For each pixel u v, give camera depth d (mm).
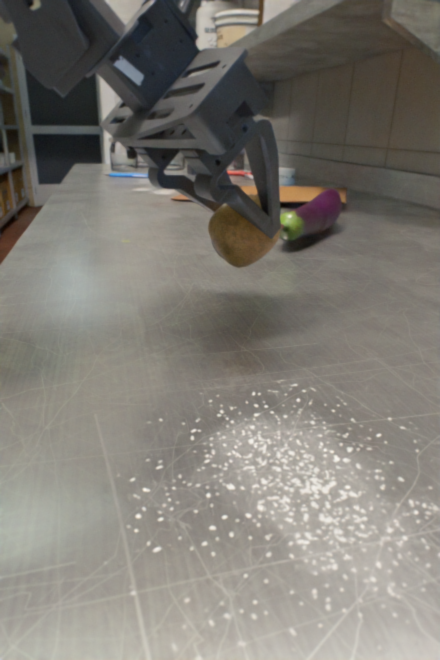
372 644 113
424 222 688
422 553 139
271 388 229
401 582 130
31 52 207
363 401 220
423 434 196
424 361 260
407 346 279
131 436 191
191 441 189
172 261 444
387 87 953
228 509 155
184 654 110
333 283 392
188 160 241
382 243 543
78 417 202
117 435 191
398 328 304
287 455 182
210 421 202
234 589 127
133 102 244
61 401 214
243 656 110
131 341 276
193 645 113
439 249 523
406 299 359
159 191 942
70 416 203
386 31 735
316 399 221
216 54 216
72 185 1015
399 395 226
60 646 111
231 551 139
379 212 763
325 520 151
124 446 185
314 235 574
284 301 347
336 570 134
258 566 134
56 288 363
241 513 153
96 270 411
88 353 260
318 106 1267
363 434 196
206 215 688
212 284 381
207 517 152
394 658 110
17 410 206
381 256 484
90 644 112
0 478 165
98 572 131
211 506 156
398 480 170
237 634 115
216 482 167
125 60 223
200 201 315
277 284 385
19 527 145
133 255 462
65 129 5796
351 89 1092
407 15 559
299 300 350
